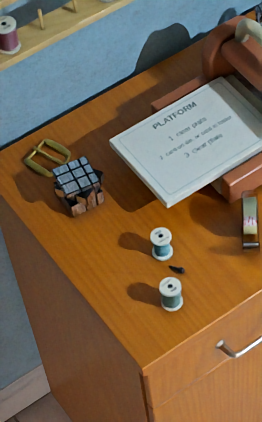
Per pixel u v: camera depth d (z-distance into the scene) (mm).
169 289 1615
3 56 1530
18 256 1961
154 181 1706
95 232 1729
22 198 1770
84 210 1748
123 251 1708
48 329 2087
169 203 1688
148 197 1766
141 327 1630
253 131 1759
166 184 1702
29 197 1771
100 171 1737
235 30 1786
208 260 1695
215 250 1705
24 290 2084
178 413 1790
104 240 1720
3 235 1976
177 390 1730
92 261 1698
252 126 1765
